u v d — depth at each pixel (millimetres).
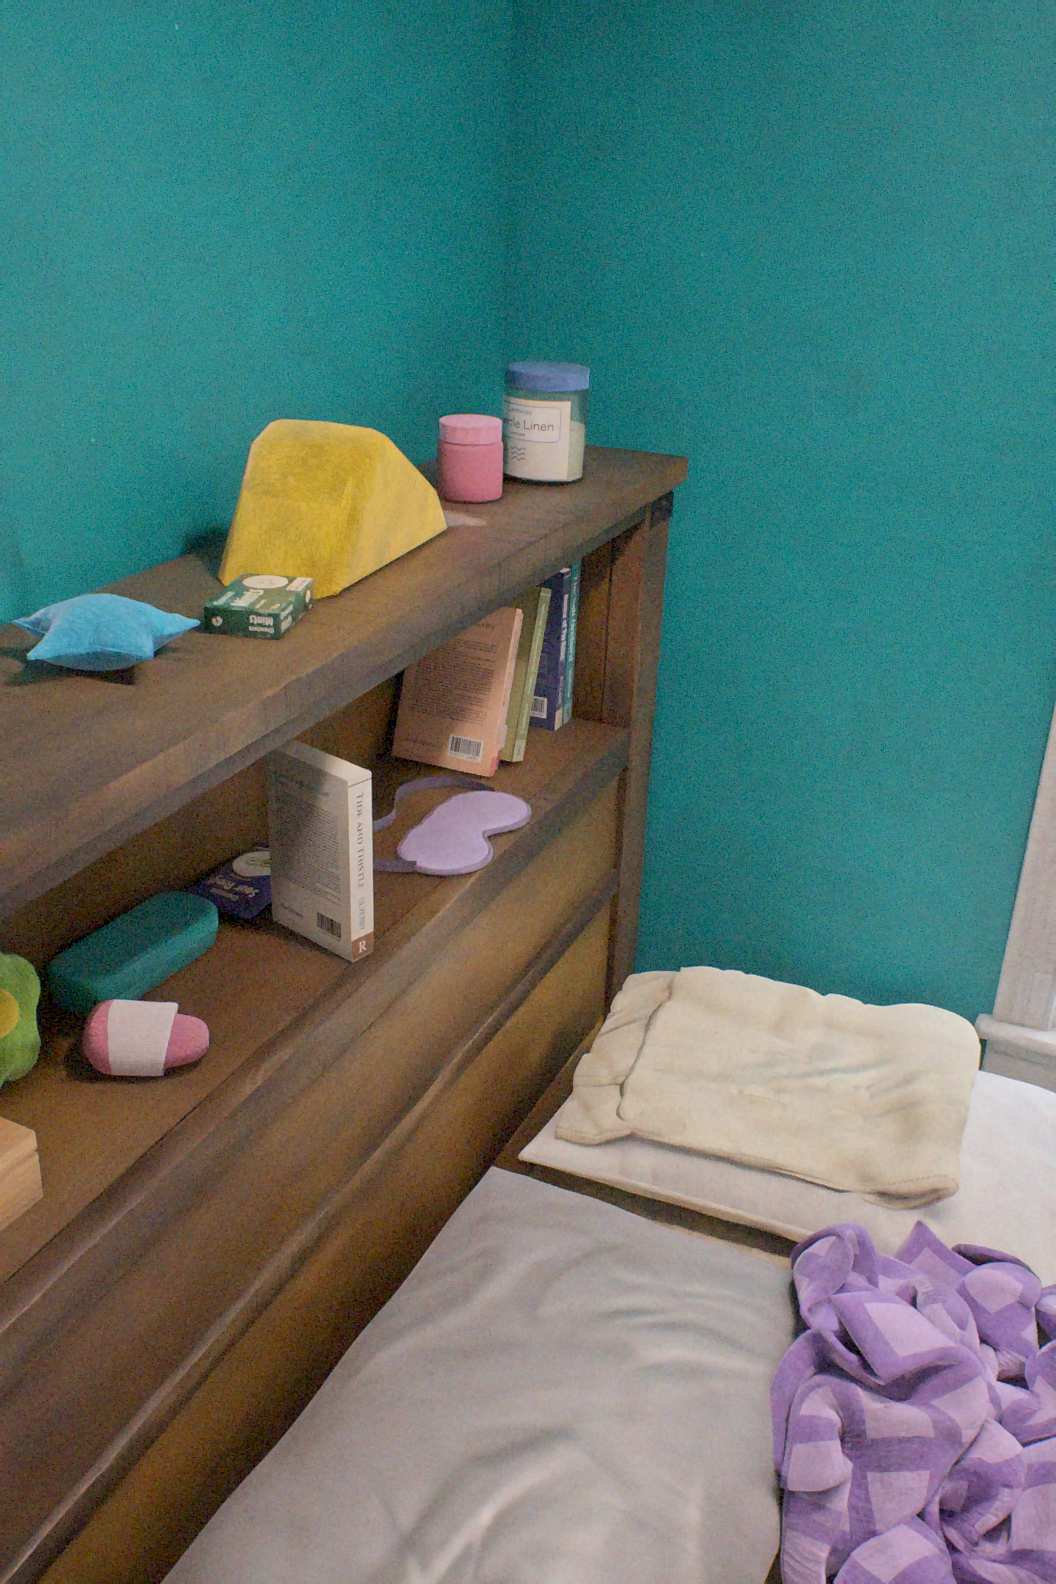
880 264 1610
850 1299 1201
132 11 1113
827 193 1605
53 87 1056
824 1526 1106
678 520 1819
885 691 1791
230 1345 1162
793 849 1924
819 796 1880
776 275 1660
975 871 1831
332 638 1086
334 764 1231
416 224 1571
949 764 1792
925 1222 1435
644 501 1611
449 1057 1487
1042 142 1502
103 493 1195
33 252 1071
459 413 1756
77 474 1162
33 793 825
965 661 1736
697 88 1620
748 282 1676
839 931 1942
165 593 1172
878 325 1635
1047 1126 1583
